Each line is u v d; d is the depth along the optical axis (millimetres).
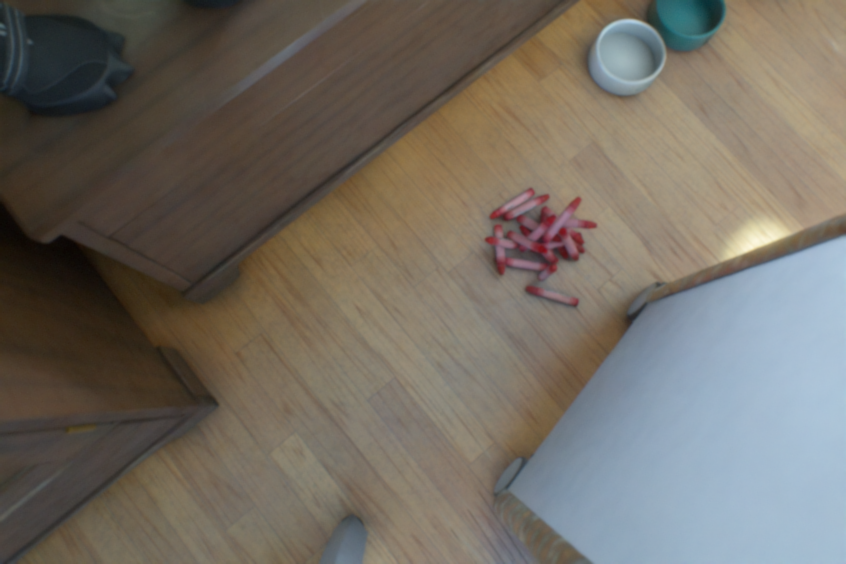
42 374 548
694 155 1065
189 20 567
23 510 691
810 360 428
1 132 544
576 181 1052
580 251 1020
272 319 998
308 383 980
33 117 547
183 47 562
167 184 630
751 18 1117
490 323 1004
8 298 596
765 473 382
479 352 995
